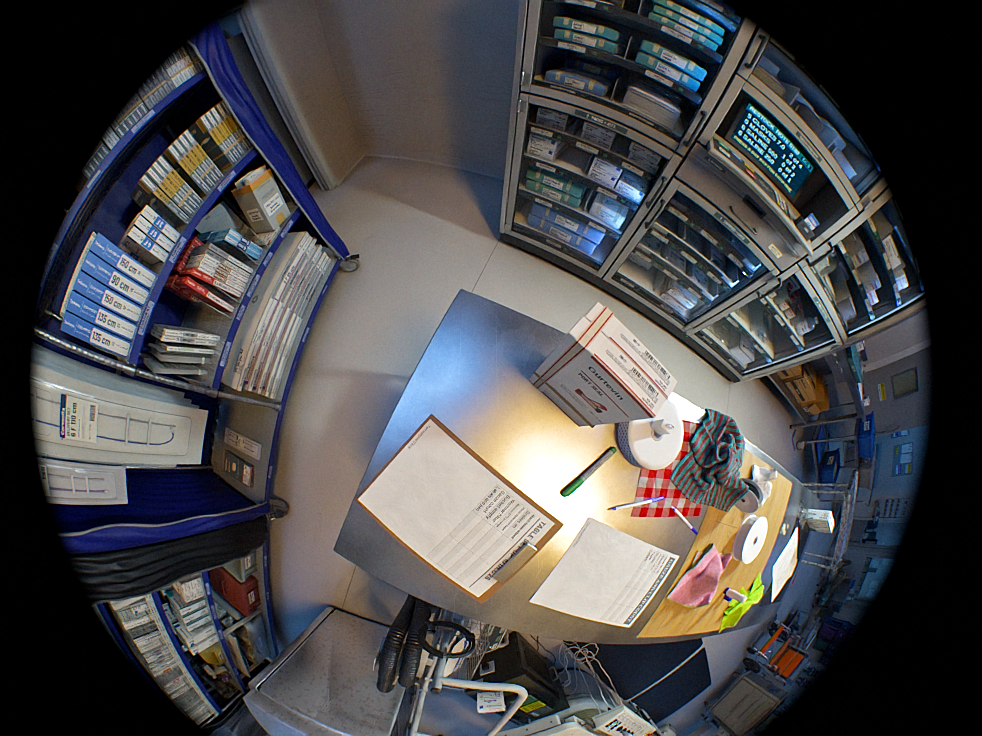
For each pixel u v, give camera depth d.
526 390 0.465
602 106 0.473
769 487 0.376
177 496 0.572
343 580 1.092
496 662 0.767
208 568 0.488
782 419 1.291
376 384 1.344
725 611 0.317
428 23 0.439
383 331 1.409
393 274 1.491
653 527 0.406
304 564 1.098
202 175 0.313
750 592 0.311
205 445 0.999
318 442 1.271
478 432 0.449
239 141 0.367
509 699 0.550
